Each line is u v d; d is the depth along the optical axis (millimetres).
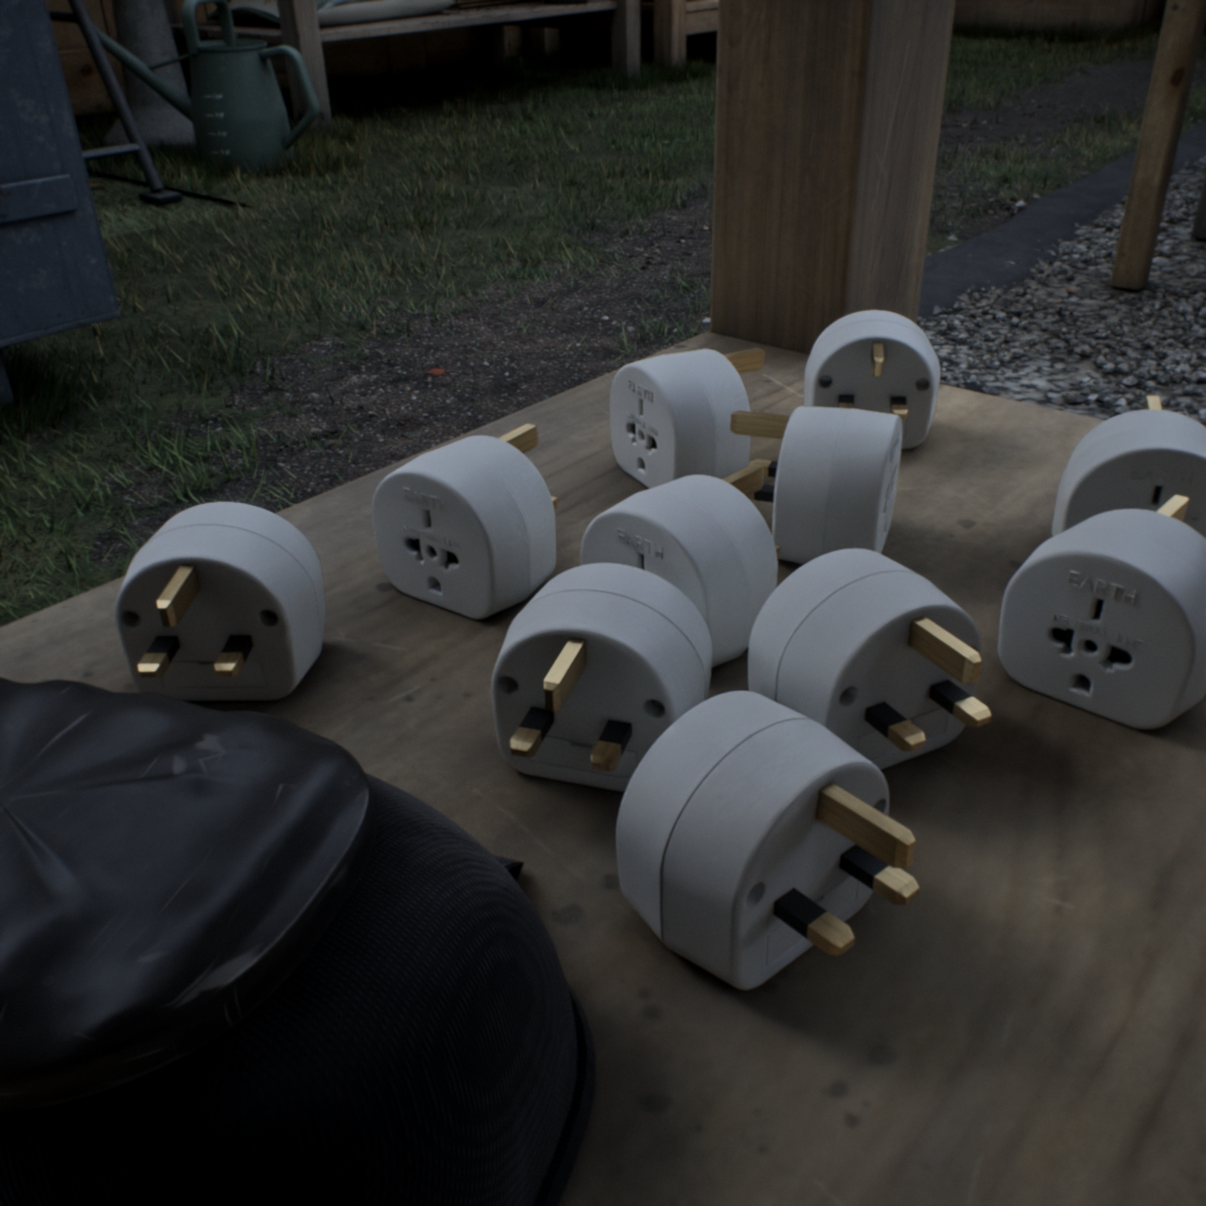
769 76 605
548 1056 228
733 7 603
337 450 1183
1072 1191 230
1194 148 2397
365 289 1673
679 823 261
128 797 227
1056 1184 231
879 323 526
